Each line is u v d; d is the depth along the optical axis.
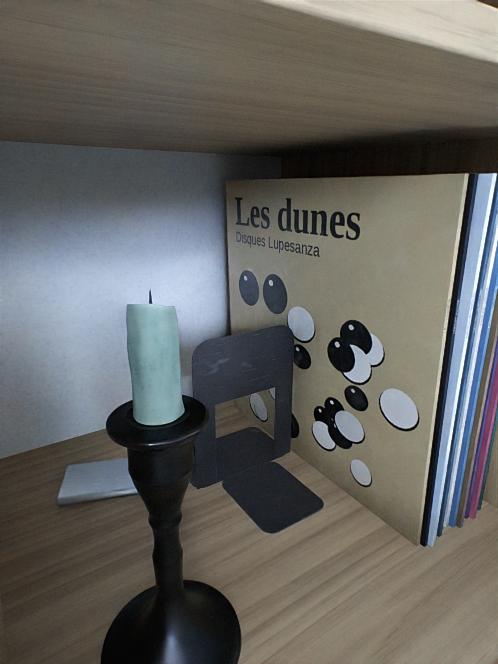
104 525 0.418
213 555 0.384
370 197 0.360
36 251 0.482
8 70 0.169
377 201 0.355
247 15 0.112
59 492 0.449
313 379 0.471
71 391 0.545
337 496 0.457
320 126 0.311
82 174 0.488
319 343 0.450
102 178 0.500
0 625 0.274
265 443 0.547
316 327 0.449
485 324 0.356
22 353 0.502
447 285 0.318
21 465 0.507
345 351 0.420
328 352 0.441
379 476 0.416
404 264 0.345
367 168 0.503
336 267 0.408
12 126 0.329
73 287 0.514
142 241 0.544
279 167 0.627
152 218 0.544
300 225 0.439
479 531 0.414
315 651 0.307
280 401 0.498
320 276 0.429
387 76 0.173
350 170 0.524
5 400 0.505
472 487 0.418
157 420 0.241
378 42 0.133
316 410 0.477
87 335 0.537
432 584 0.359
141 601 0.334
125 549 0.390
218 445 0.542
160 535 0.272
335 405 0.449
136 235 0.538
